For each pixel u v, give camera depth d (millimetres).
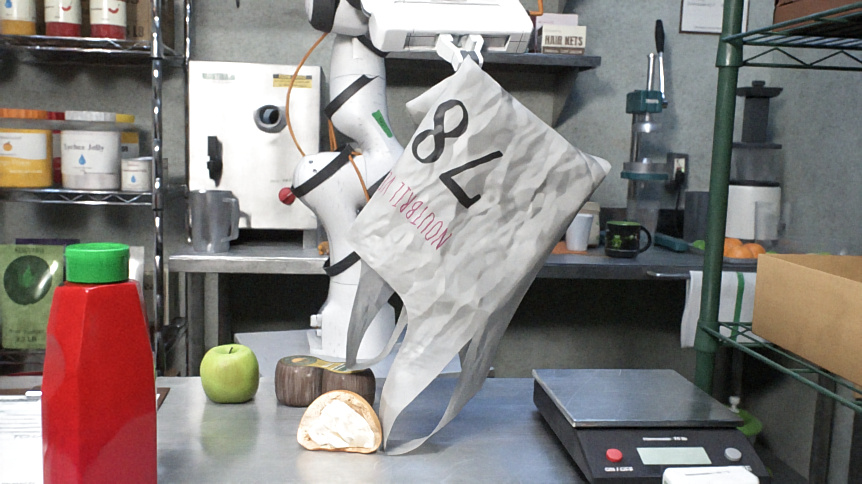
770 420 2647
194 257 1970
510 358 2729
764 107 2477
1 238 2517
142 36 2197
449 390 1105
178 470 814
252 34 2510
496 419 996
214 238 2027
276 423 956
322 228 2572
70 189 2109
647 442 837
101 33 2045
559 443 922
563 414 885
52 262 2146
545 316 2721
